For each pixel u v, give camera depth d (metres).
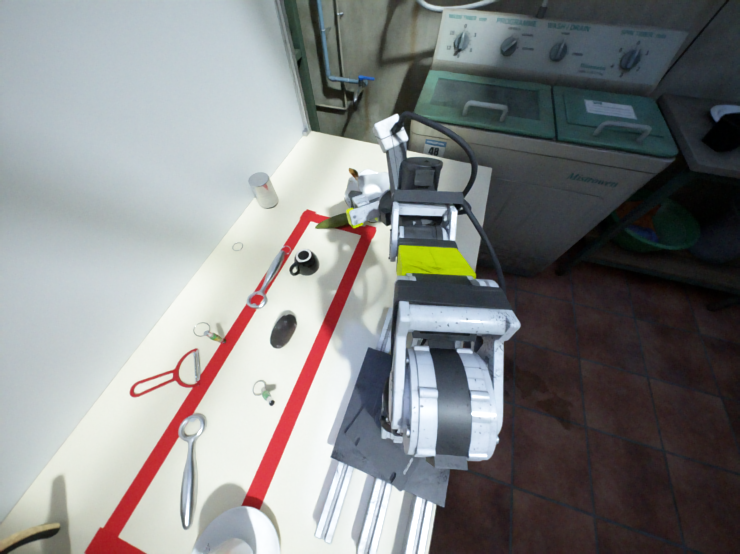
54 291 0.423
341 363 0.566
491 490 0.998
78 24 0.365
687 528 0.935
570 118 0.821
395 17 1.068
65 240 0.418
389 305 0.633
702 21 0.849
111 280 0.499
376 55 1.201
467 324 0.169
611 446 1.062
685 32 0.809
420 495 0.425
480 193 0.819
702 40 0.882
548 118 0.832
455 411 0.167
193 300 0.647
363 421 0.472
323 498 0.453
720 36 0.864
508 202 1.027
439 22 1.041
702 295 1.392
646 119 0.813
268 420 0.514
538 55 0.923
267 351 0.581
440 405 0.168
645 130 0.733
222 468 0.476
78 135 0.398
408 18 1.059
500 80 0.957
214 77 0.581
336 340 0.592
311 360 0.570
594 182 0.863
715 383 1.175
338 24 1.129
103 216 0.458
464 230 0.746
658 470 1.021
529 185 0.939
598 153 0.783
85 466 0.480
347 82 1.293
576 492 0.991
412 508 0.435
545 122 0.820
